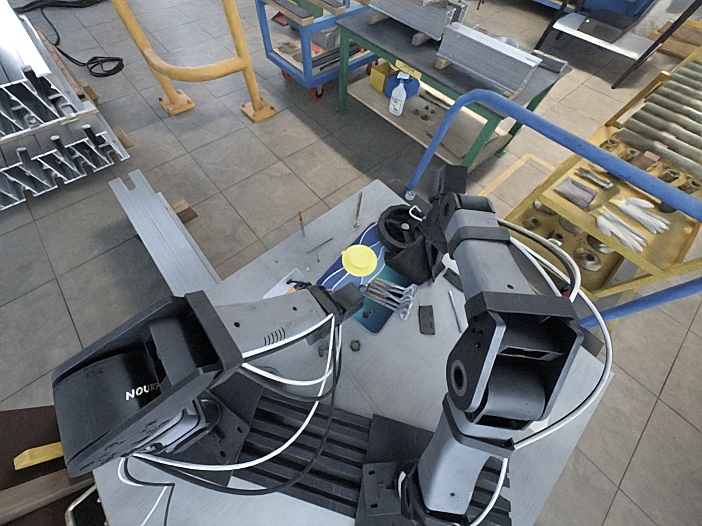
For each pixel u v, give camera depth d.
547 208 1.410
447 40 1.269
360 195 0.688
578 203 1.079
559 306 0.225
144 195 1.230
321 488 0.462
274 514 0.473
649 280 0.970
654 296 0.552
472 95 0.625
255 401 0.517
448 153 1.632
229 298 0.665
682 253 0.976
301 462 0.510
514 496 0.497
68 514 0.469
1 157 1.312
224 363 0.189
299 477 0.263
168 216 1.178
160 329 0.202
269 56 2.044
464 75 1.314
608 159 0.506
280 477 0.472
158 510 0.470
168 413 0.199
